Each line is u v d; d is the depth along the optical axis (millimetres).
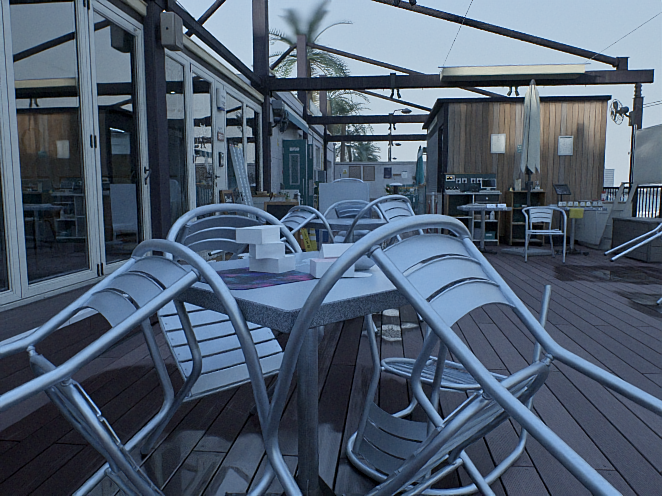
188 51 5614
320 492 1493
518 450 1826
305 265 1536
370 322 1817
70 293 3441
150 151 4683
